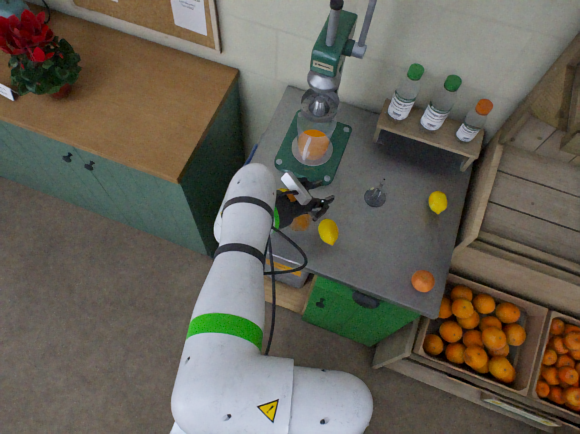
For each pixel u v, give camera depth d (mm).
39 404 1903
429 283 1192
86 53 1577
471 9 1057
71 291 2116
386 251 1282
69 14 1659
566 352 1445
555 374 1424
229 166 1915
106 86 1516
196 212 1699
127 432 1866
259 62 1497
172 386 1947
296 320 2083
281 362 636
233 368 614
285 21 1301
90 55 1574
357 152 1426
